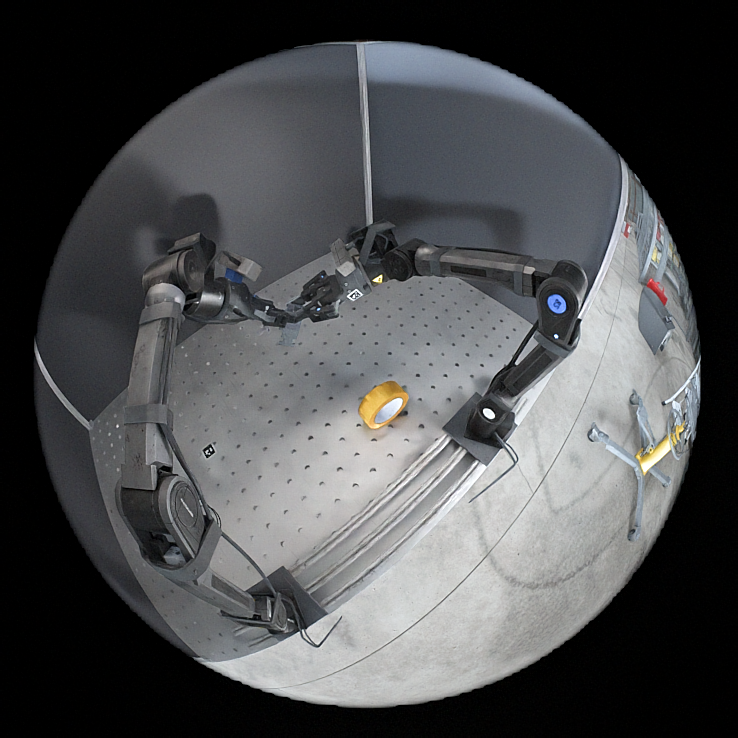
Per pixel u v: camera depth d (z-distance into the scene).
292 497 0.602
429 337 0.856
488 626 0.872
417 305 0.939
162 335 0.258
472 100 0.482
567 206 0.535
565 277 0.289
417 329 0.876
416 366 0.797
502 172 0.619
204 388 0.780
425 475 0.623
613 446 1.248
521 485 1.302
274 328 0.904
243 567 0.499
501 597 0.965
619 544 0.941
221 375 0.805
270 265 0.992
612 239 0.465
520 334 0.856
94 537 0.346
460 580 1.055
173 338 0.259
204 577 0.218
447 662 0.762
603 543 0.993
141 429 0.214
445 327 0.878
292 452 0.674
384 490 0.608
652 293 1.702
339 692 0.636
